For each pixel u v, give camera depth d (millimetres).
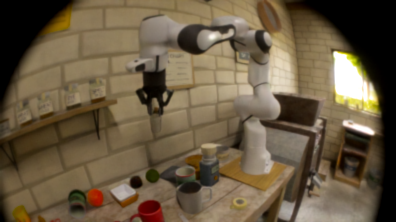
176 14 831
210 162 770
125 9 636
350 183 1815
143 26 377
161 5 748
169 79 938
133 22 699
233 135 1501
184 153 1193
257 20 1350
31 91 492
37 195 614
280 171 859
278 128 1226
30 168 571
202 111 1194
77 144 727
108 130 819
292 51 2092
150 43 409
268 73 698
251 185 780
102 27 611
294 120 1312
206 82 1148
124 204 696
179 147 1148
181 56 938
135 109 885
